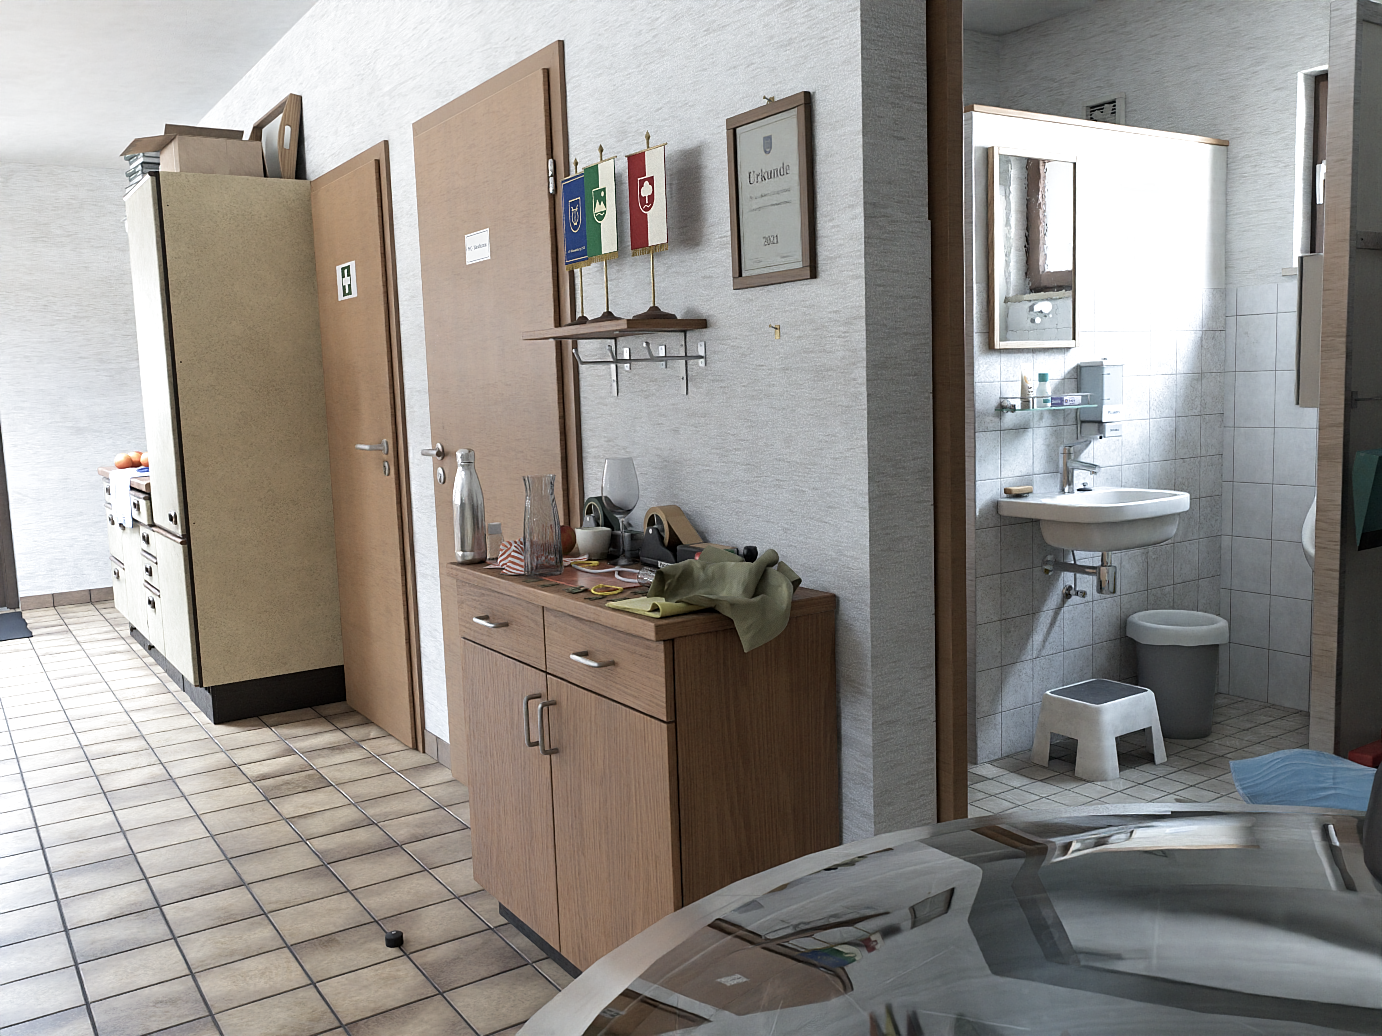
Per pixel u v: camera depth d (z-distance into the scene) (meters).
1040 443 3.715
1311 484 4.012
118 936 2.702
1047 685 3.827
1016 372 3.627
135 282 4.613
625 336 2.627
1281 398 4.072
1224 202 4.166
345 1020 2.306
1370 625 2.798
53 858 3.179
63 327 7.020
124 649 5.819
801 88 2.045
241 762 3.955
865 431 1.990
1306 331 2.779
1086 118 4.594
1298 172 3.973
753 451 2.263
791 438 2.161
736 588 1.953
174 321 4.227
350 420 4.246
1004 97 4.962
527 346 2.973
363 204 3.910
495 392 3.163
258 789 3.684
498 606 2.432
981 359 3.537
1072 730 3.556
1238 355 4.189
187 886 2.965
